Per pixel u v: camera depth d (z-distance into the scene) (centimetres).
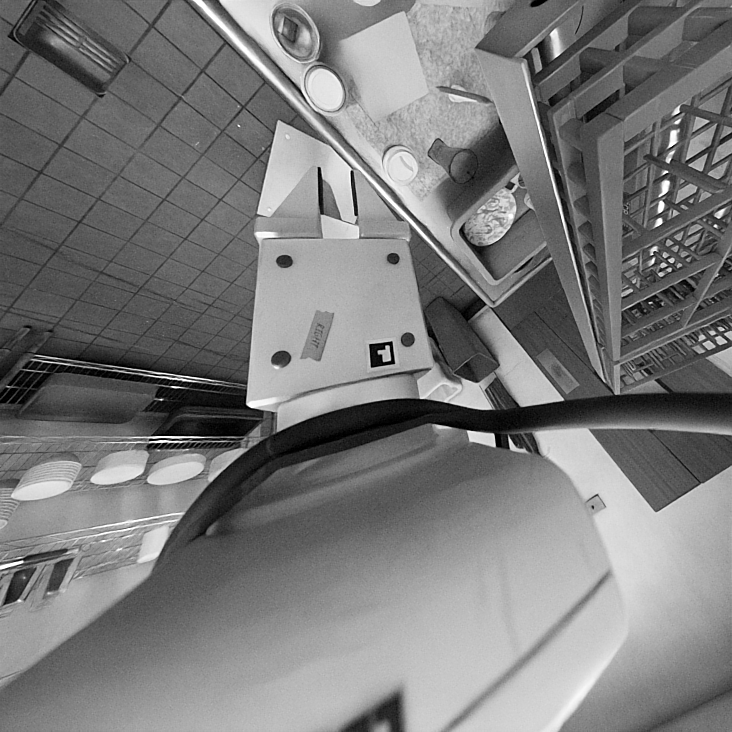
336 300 10.7
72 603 114.3
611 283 24.5
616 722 125.3
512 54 15.0
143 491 151.1
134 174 111.8
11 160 95.9
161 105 103.2
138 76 96.5
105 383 138.6
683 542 139.1
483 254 108.8
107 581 124.0
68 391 130.7
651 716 121.3
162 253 133.7
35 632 104.8
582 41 17.0
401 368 10.2
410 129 68.1
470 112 72.0
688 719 114.0
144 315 148.3
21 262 113.6
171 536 5.9
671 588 134.4
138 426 167.7
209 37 97.9
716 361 155.8
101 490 140.1
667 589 134.9
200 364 184.1
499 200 93.5
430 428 9.4
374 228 13.7
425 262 216.3
